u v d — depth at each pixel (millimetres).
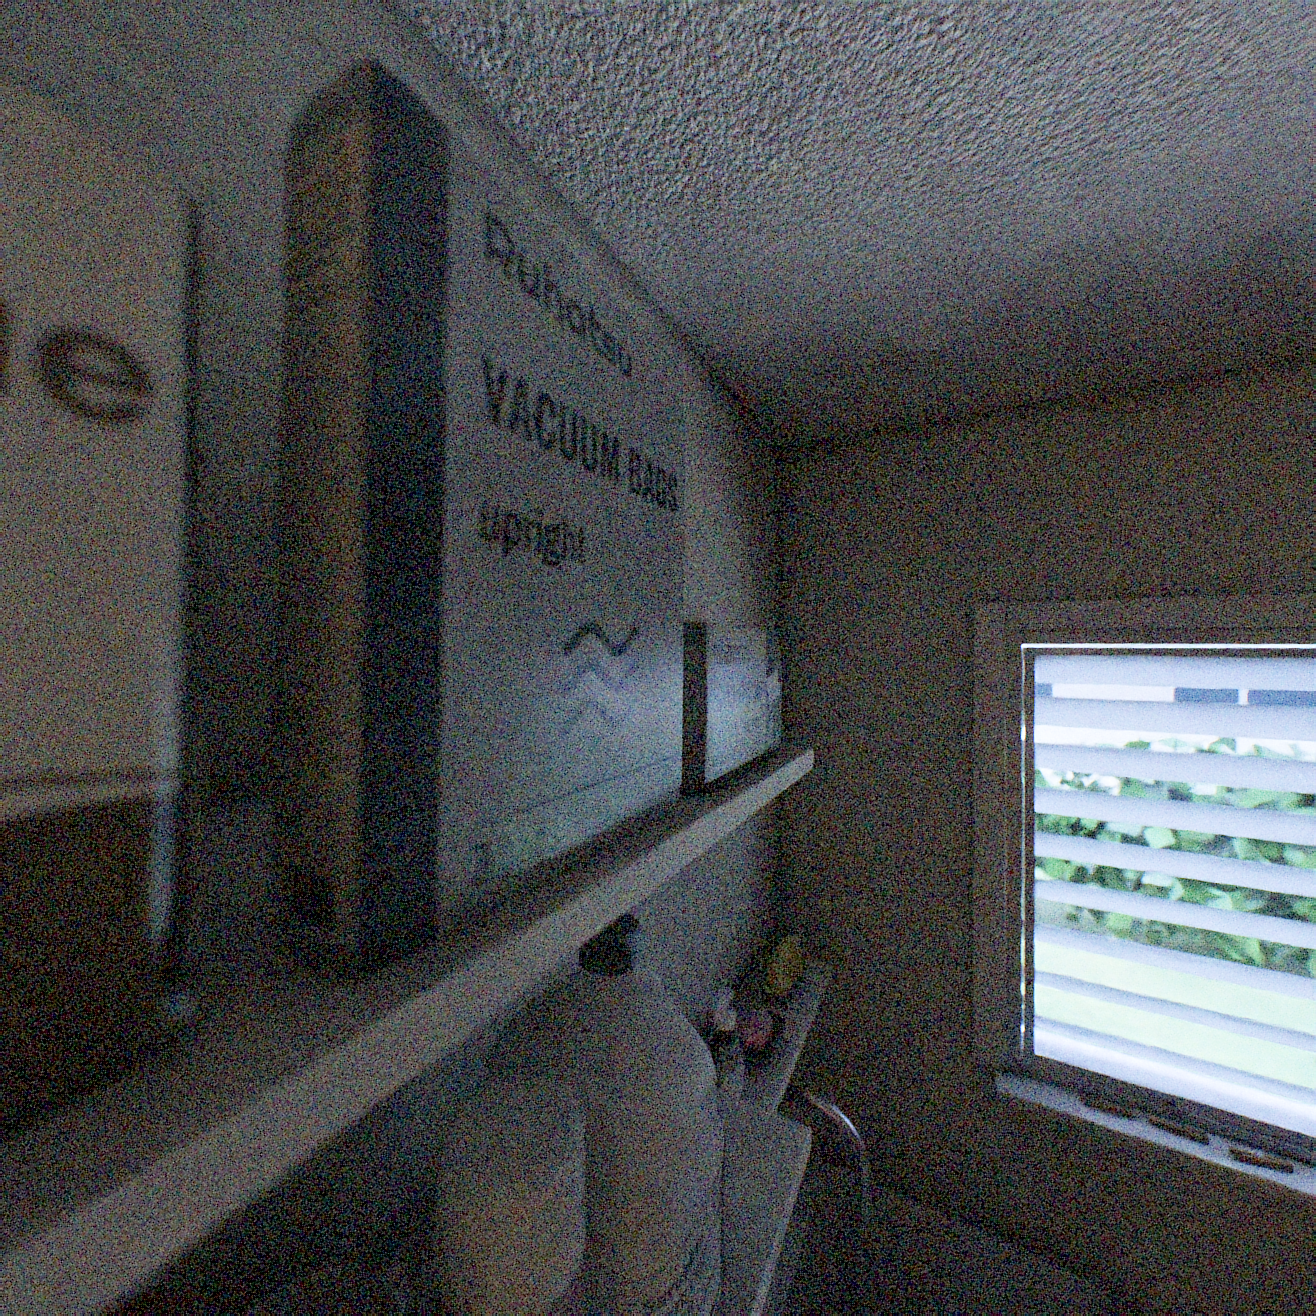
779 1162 488
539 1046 355
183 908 136
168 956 121
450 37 441
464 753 178
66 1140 101
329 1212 374
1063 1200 1022
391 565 156
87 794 108
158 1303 164
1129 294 746
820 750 1249
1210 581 940
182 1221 99
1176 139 522
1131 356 900
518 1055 355
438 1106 452
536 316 208
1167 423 970
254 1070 118
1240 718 969
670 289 745
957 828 1115
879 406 1090
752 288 741
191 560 126
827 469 1252
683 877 853
